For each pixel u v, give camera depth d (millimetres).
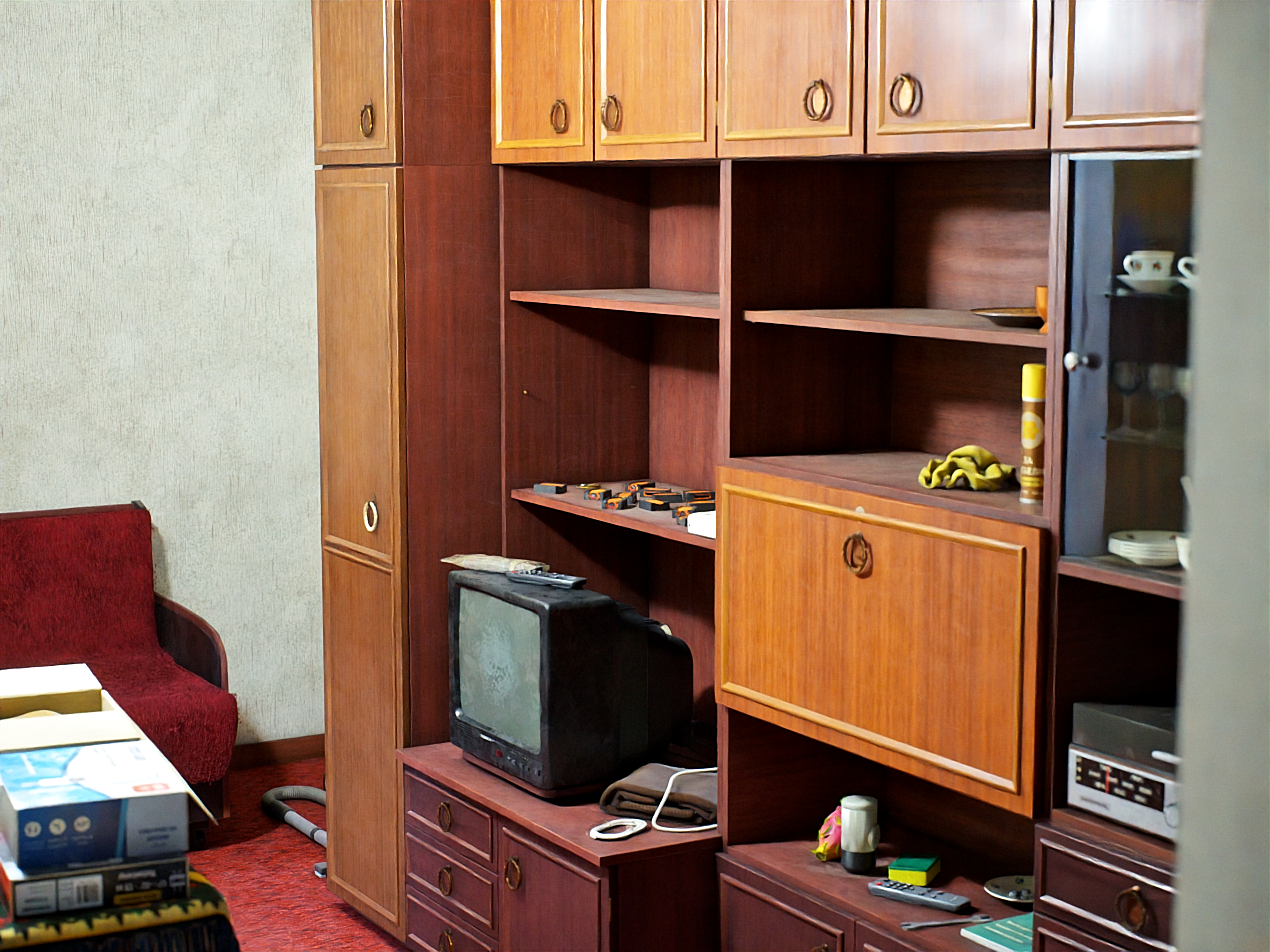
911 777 4223
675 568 4933
